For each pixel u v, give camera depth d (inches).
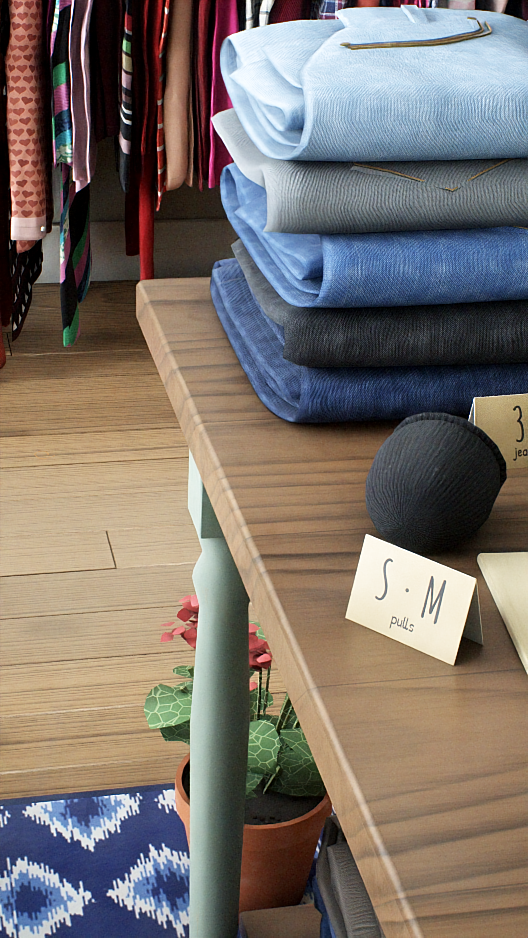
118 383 117.24
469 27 42.68
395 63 38.51
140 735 80.01
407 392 39.48
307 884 70.62
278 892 67.50
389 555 31.53
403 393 39.46
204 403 40.88
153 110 110.48
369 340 38.70
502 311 39.20
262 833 65.15
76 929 67.64
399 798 27.24
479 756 28.35
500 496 37.03
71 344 116.59
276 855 66.15
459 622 30.70
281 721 68.03
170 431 110.52
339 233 38.28
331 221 37.59
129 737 79.84
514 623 31.79
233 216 44.32
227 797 53.26
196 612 65.01
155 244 135.09
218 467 37.95
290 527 35.37
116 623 88.95
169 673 84.87
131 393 115.79
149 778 77.04
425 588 31.10
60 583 92.45
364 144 36.71
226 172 46.24
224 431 39.49
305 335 38.51
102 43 108.06
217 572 49.85
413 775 27.80
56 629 88.19
